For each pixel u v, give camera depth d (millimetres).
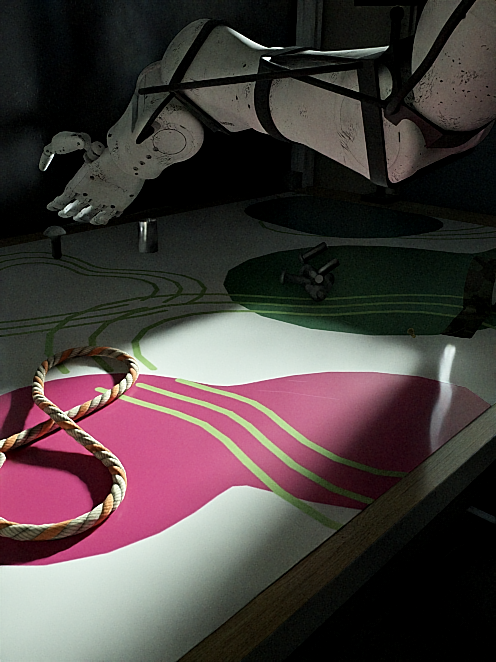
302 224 1195
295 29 1448
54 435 514
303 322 746
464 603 690
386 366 642
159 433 520
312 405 566
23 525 400
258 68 601
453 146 476
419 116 448
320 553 398
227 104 659
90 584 369
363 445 509
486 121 449
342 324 743
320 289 802
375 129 480
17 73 1028
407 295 840
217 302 803
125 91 1174
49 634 337
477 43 384
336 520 425
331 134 534
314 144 568
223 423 536
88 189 850
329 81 512
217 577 376
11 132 1048
